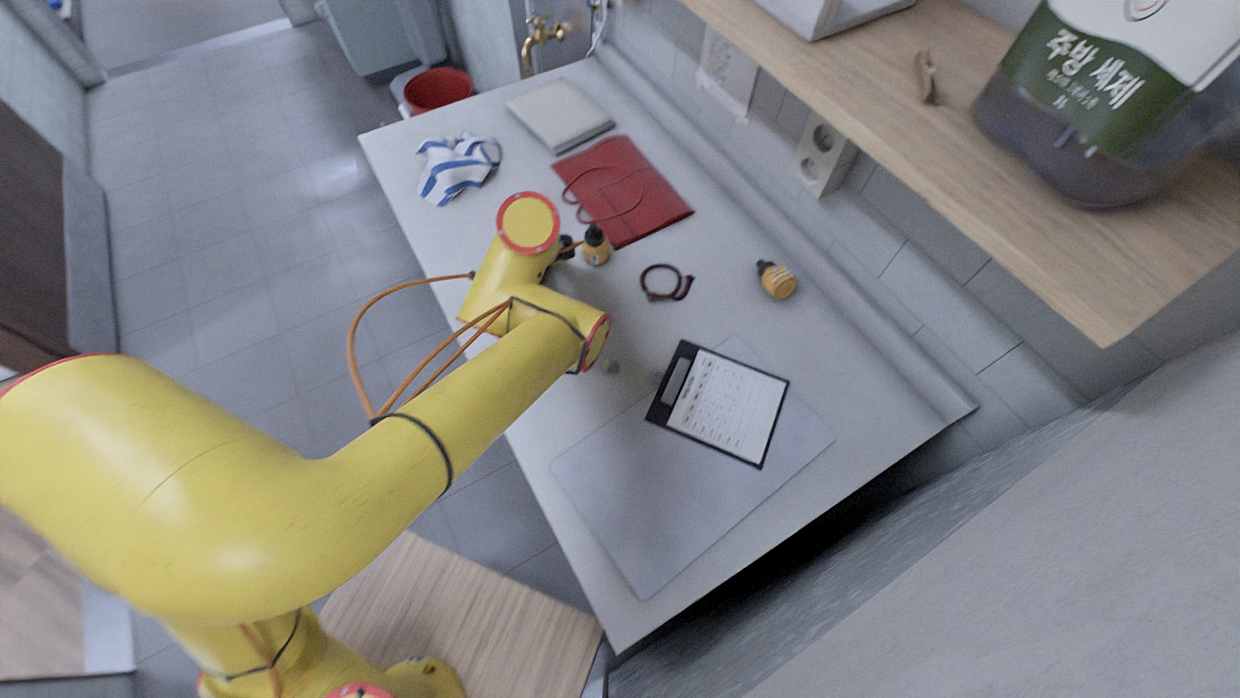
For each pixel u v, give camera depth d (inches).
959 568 13.31
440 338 75.59
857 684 10.47
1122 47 12.50
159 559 10.60
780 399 32.16
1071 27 13.28
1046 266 14.04
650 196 40.48
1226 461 9.00
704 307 35.97
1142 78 12.26
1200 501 8.30
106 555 10.76
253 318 77.28
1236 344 15.90
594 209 40.10
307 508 11.99
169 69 109.79
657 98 44.28
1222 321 18.33
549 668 29.29
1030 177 15.82
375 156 43.75
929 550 17.14
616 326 35.17
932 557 16.06
